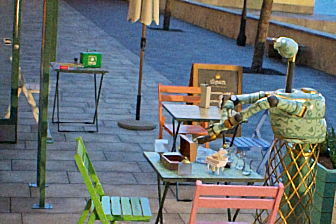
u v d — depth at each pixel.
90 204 4.619
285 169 4.547
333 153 5.253
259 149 6.391
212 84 7.882
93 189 4.181
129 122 8.868
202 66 7.827
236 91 7.977
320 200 5.228
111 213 4.685
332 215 5.034
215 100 7.903
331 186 5.183
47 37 5.381
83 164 4.132
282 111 4.440
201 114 6.186
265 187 3.875
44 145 5.598
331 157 5.322
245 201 3.913
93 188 4.180
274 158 4.607
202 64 7.826
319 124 4.528
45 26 5.464
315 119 4.502
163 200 4.428
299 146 4.538
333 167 5.389
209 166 4.544
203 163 4.602
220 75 7.907
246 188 3.855
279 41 4.397
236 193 3.867
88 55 8.318
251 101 4.670
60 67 8.101
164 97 6.900
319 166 5.252
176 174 4.295
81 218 4.634
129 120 8.947
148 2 8.451
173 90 6.938
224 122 4.287
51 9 5.333
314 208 5.326
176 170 4.382
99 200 4.523
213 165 4.353
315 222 5.306
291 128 4.479
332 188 5.189
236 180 4.344
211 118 6.054
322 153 5.882
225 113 4.624
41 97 5.738
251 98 4.663
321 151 5.749
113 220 4.306
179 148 4.678
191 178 4.257
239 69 7.968
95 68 8.352
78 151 4.230
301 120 4.471
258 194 3.895
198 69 7.822
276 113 4.474
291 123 4.463
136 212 4.369
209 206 3.897
